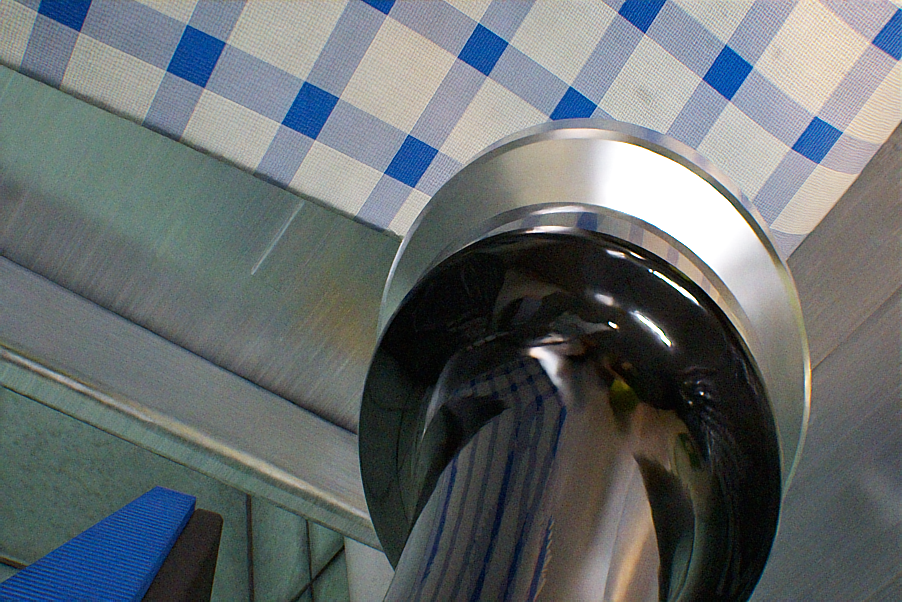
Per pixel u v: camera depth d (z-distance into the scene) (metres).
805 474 0.336
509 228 0.108
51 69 0.229
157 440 0.267
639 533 0.089
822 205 0.282
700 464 0.103
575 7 0.244
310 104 0.246
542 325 0.104
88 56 0.228
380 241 0.281
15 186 0.251
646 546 0.089
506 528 0.081
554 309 0.104
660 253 0.104
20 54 0.226
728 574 0.109
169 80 0.236
